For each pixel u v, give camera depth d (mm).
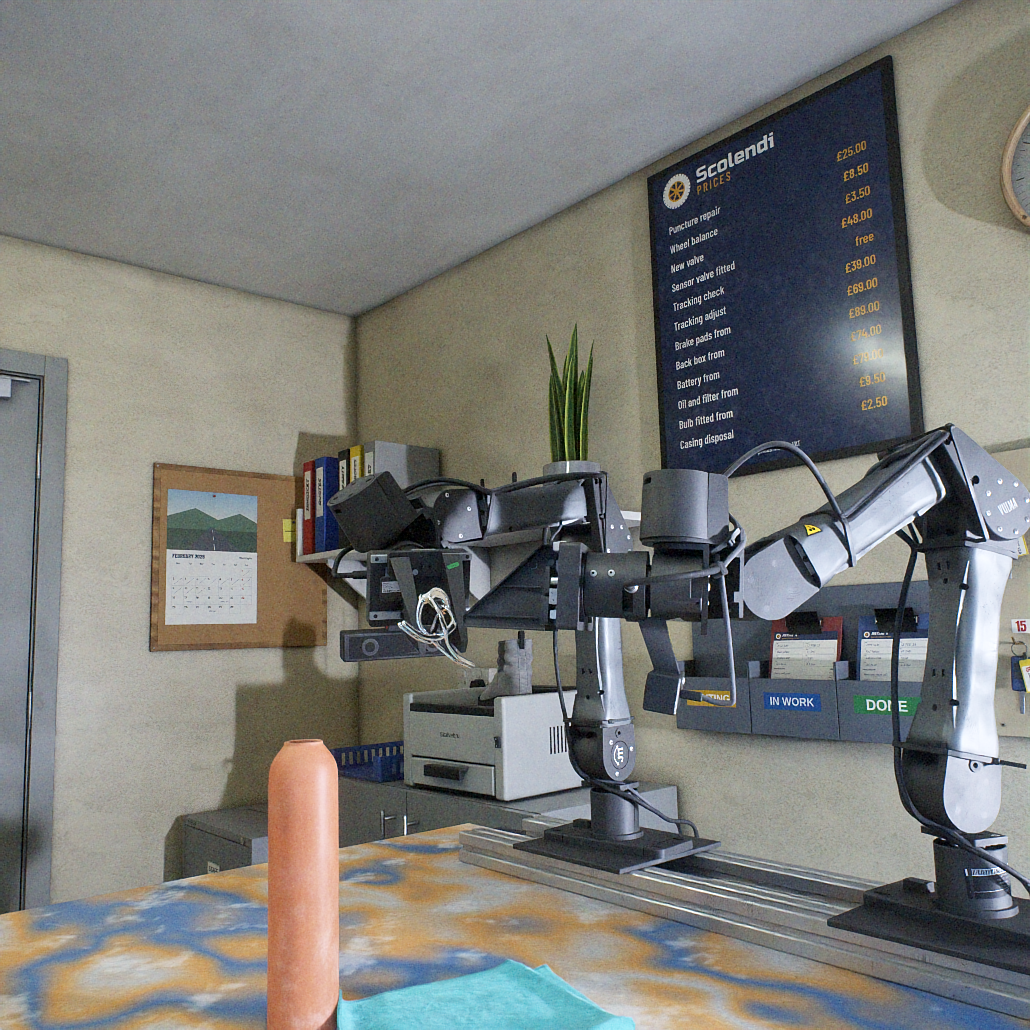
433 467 2901
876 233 1840
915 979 787
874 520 817
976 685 828
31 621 2563
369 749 2567
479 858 1245
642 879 1024
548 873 1141
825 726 1789
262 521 3039
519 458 2646
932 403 1748
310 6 1715
